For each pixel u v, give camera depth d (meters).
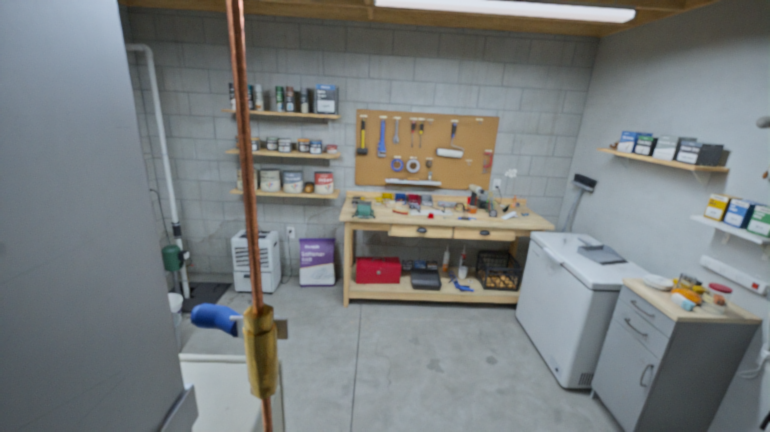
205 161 3.141
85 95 0.100
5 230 0.079
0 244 0.079
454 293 3.033
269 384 0.221
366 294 3.020
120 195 0.115
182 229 3.350
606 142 2.748
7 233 0.080
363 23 2.805
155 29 2.784
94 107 0.103
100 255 0.108
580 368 2.184
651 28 2.339
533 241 2.731
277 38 2.826
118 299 0.116
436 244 3.469
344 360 2.421
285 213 3.322
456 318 2.982
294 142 3.103
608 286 1.990
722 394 1.754
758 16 1.677
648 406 1.769
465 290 3.089
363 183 3.220
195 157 3.127
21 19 0.081
